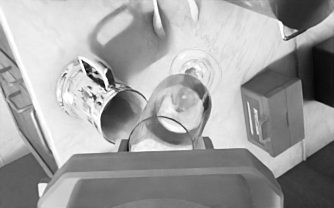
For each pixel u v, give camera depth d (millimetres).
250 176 219
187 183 210
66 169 223
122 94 747
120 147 284
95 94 659
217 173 218
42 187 237
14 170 1607
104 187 209
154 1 770
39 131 868
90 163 228
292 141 974
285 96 916
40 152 1345
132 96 713
